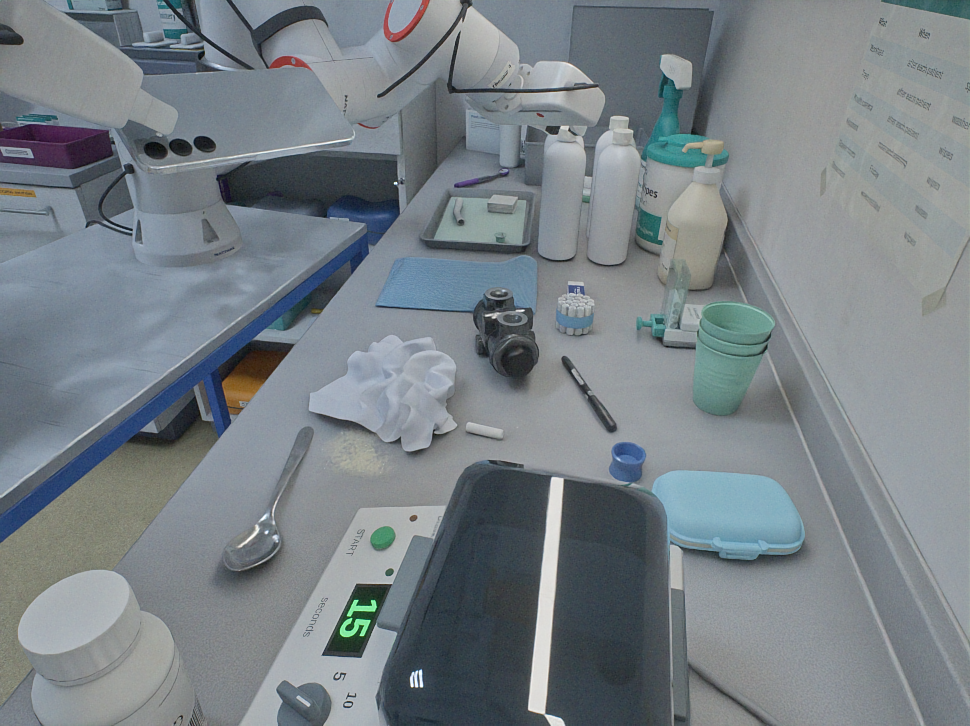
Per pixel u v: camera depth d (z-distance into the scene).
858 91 0.644
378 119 0.776
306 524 0.536
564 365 0.743
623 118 0.981
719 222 0.873
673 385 0.720
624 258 0.998
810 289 0.718
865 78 0.631
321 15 0.665
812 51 0.797
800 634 0.456
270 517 0.531
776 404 0.692
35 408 0.612
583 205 1.242
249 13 0.645
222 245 0.911
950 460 0.435
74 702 0.291
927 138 0.505
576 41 1.371
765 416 0.674
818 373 0.655
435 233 1.099
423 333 0.810
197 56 0.896
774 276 0.850
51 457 0.554
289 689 0.323
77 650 0.279
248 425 0.646
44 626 0.286
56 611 0.293
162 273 0.872
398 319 0.840
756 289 0.857
